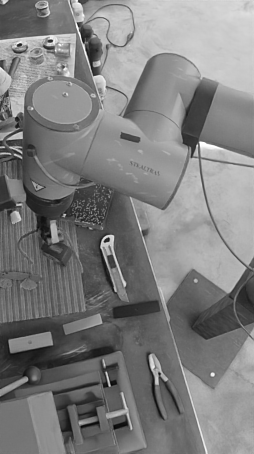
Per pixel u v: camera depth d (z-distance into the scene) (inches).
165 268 74.91
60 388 25.96
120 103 91.71
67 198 18.79
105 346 34.24
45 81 14.15
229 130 15.72
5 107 43.59
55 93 13.99
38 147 14.42
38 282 36.20
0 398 31.09
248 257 75.57
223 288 73.11
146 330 34.81
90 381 26.16
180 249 76.45
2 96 43.73
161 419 31.59
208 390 65.50
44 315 35.33
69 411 23.78
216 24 104.62
